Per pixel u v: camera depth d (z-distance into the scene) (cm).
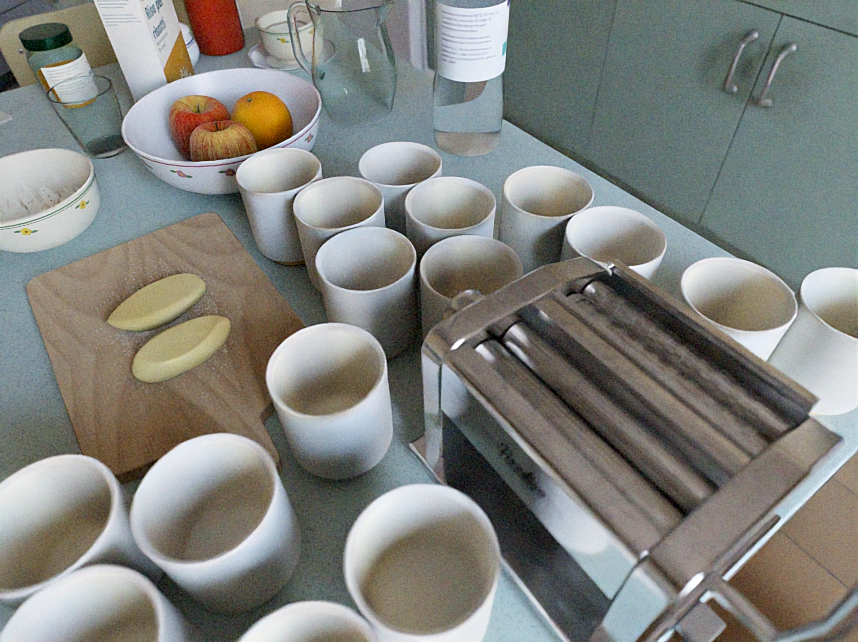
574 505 28.8
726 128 148.0
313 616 29.2
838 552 115.7
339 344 42.6
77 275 57.7
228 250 59.8
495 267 48.9
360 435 38.9
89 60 115.2
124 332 52.3
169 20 77.9
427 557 37.9
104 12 71.0
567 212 56.6
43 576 37.1
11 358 52.6
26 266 61.3
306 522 41.4
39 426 47.5
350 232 48.8
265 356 50.0
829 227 137.9
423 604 35.9
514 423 31.1
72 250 62.9
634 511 27.5
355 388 46.3
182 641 30.3
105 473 33.9
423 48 239.6
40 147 78.0
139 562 34.9
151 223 65.9
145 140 70.1
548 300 37.3
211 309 54.0
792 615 108.0
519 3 186.6
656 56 155.2
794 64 128.5
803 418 32.1
